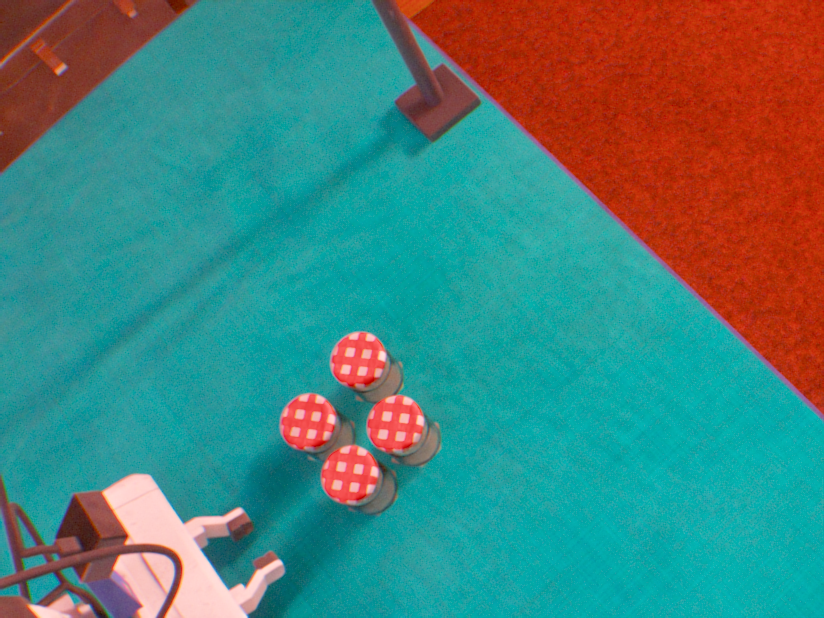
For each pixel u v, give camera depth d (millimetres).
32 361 917
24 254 950
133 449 890
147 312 928
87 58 1954
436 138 966
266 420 895
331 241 942
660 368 901
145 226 954
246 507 873
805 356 1825
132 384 907
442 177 958
